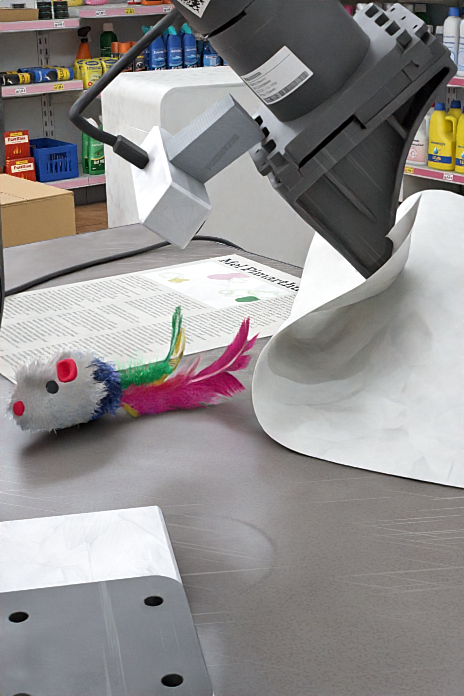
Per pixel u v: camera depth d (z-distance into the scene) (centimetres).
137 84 266.1
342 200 56.0
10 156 524.8
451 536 42.9
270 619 37.8
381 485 47.1
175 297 72.9
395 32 52.3
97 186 554.7
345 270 64.2
